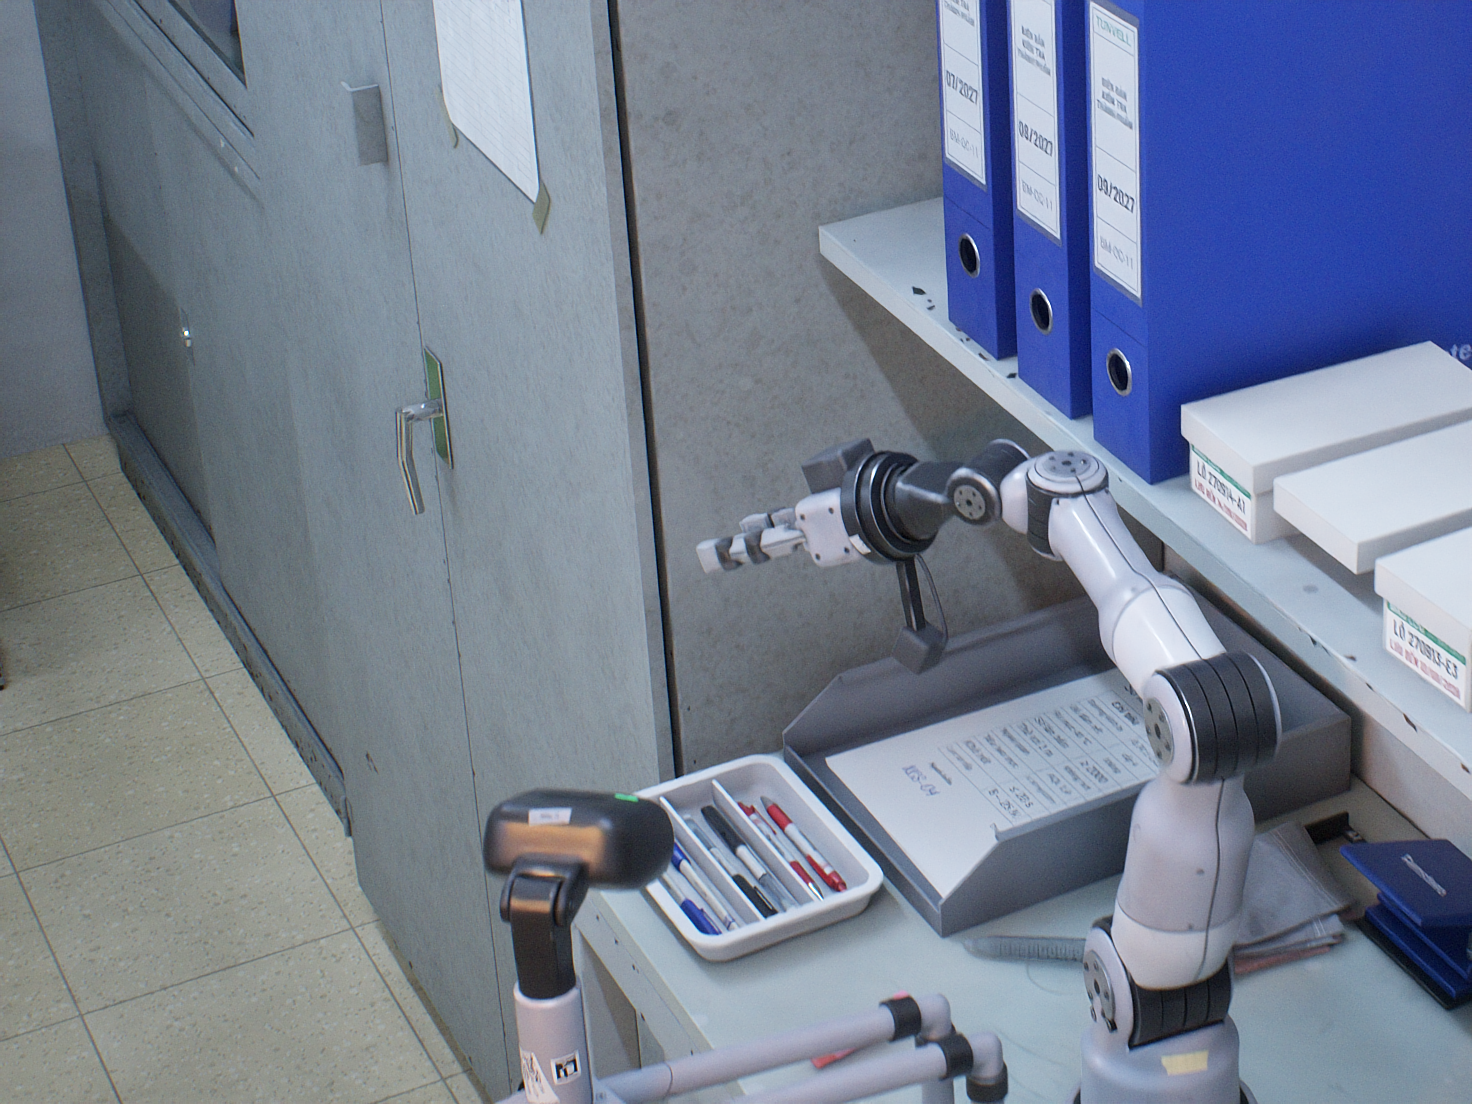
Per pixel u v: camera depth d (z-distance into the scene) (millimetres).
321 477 3289
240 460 3830
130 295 4336
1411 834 2383
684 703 2476
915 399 2477
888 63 2354
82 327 4626
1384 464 1866
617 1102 1634
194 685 4085
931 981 2238
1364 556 1792
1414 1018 2192
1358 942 2268
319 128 2967
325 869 3725
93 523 4464
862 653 2543
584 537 2525
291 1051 3432
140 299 4280
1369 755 2438
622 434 2377
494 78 2451
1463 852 2347
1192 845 1778
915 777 2451
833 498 1960
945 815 2406
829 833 2358
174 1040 3452
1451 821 2352
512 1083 3159
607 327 2351
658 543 2427
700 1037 2199
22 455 4647
